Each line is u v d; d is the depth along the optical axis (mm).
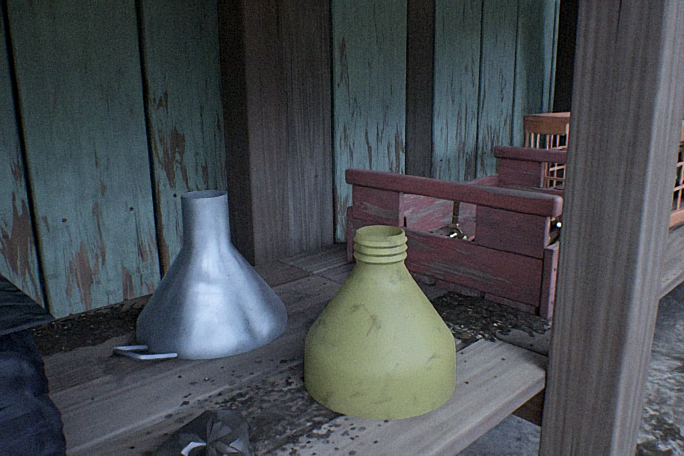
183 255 595
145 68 810
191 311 566
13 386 361
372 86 1129
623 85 427
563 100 1523
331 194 1104
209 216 582
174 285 583
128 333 619
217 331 561
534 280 644
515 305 668
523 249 647
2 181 705
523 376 519
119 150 803
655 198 444
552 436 529
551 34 1579
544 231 625
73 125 753
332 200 1124
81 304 803
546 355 563
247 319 578
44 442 390
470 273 706
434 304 690
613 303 464
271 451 430
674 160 462
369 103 1131
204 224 582
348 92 1087
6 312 382
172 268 599
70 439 430
